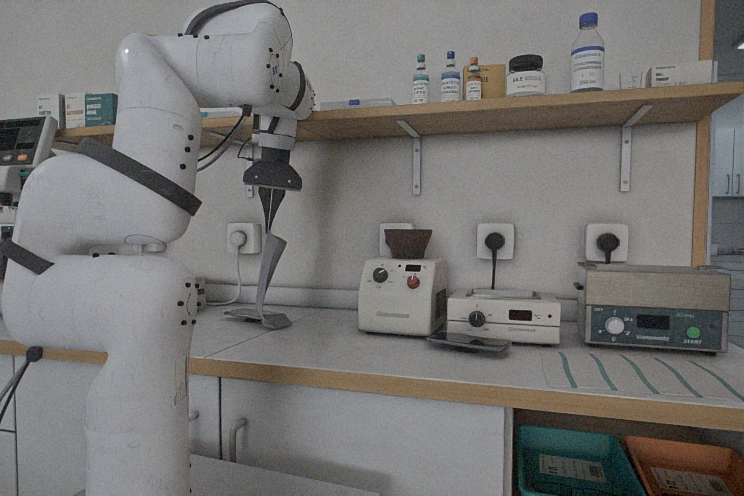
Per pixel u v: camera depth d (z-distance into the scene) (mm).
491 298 911
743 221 4678
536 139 1148
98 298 439
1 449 949
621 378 688
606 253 1054
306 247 1330
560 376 696
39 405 915
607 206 1111
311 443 756
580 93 911
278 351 834
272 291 1347
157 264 463
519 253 1170
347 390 735
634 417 611
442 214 1219
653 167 1080
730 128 4400
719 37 3765
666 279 827
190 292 479
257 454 785
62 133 1269
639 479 771
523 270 1169
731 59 4241
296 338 935
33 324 445
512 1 1149
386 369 729
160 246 1432
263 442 781
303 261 1334
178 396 476
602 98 900
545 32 1132
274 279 1362
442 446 697
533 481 806
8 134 1241
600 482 804
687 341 822
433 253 1230
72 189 466
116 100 1324
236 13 641
